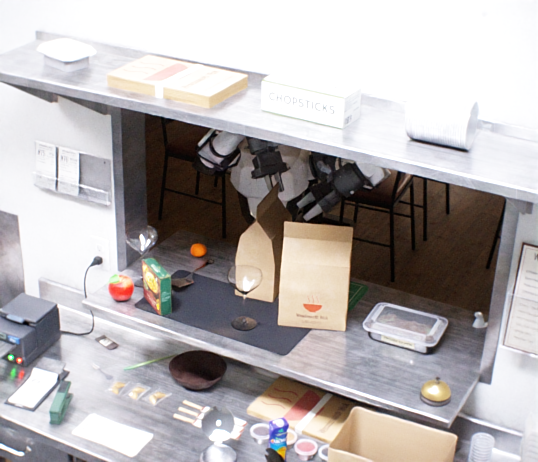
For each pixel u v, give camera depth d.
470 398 2.935
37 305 3.295
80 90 2.768
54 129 3.282
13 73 2.869
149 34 2.953
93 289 3.495
